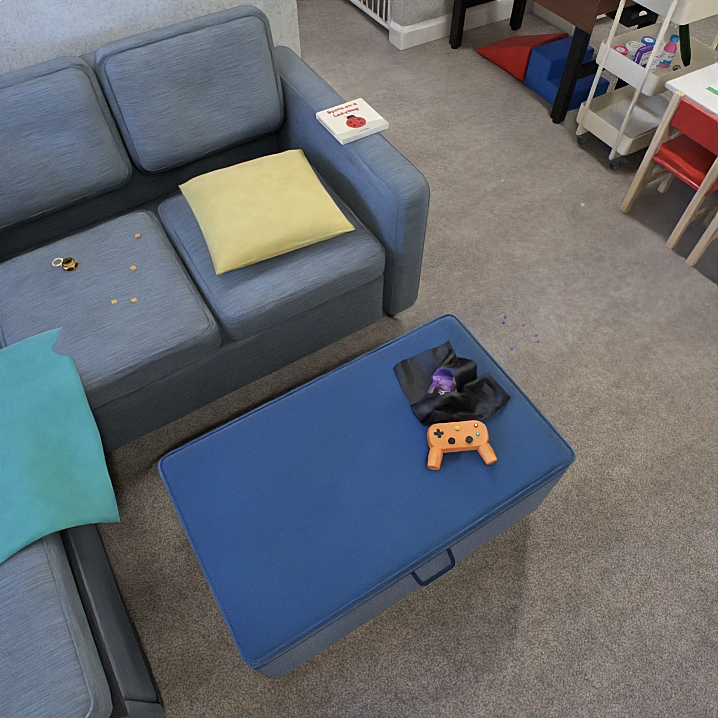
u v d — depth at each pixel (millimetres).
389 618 1410
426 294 2007
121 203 1810
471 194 2310
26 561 1062
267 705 1300
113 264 1501
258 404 1756
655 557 1491
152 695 1211
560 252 2126
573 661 1351
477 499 1161
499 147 2489
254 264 1503
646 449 1670
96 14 1539
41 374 1292
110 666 1069
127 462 1645
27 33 1481
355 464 1212
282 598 1053
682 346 1883
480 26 3124
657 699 1301
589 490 1599
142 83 1477
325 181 1716
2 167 1412
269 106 1700
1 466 1159
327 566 1083
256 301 1441
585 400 1765
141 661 1256
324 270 1497
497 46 2848
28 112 1378
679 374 1820
